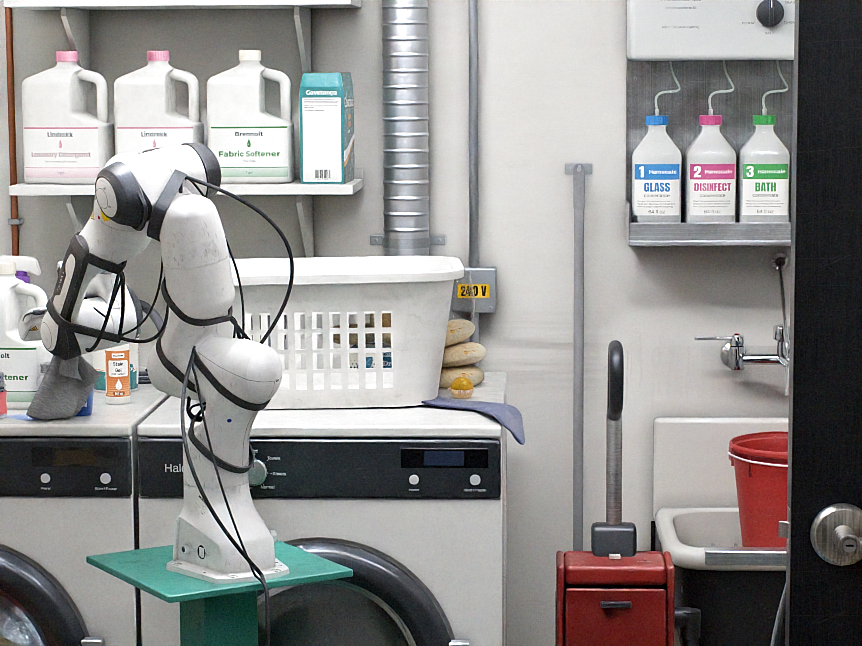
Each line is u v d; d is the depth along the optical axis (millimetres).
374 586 4010
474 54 4746
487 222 4824
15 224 4836
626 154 4784
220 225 3526
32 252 4883
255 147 4594
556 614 4216
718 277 4814
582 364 4796
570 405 4866
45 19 4817
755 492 4505
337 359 4879
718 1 4592
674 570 4173
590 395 4861
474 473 4017
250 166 4599
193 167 3558
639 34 4608
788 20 4589
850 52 2714
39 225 4875
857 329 2756
